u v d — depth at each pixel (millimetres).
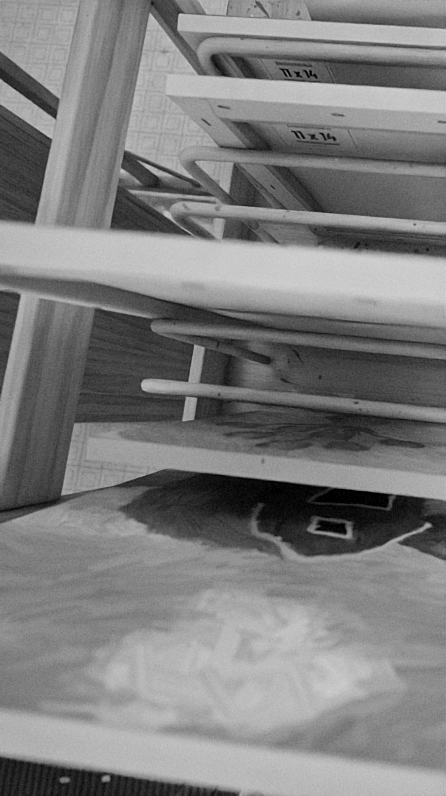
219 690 191
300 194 560
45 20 1511
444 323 388
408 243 710
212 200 1419
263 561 309
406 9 506
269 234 656
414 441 464
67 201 404
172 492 428
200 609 247
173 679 194
